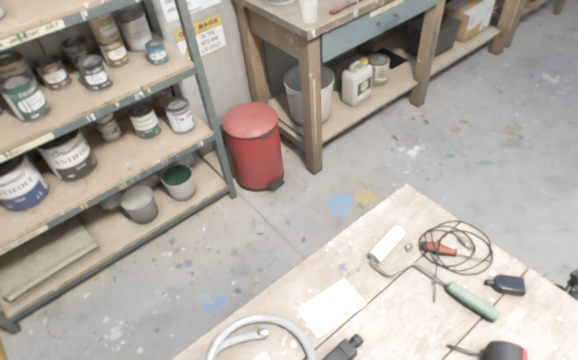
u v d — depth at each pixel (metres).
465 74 2.971
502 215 2.107
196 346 0.835
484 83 2.883
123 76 1.630
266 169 2.215
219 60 2.233
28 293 1.813
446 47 2.806
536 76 2.899
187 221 2.213
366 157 2.457
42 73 1.537
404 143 2.519
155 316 1.852
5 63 1.505
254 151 2.100
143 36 1.726
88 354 1.754
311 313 0.865
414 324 0.838
